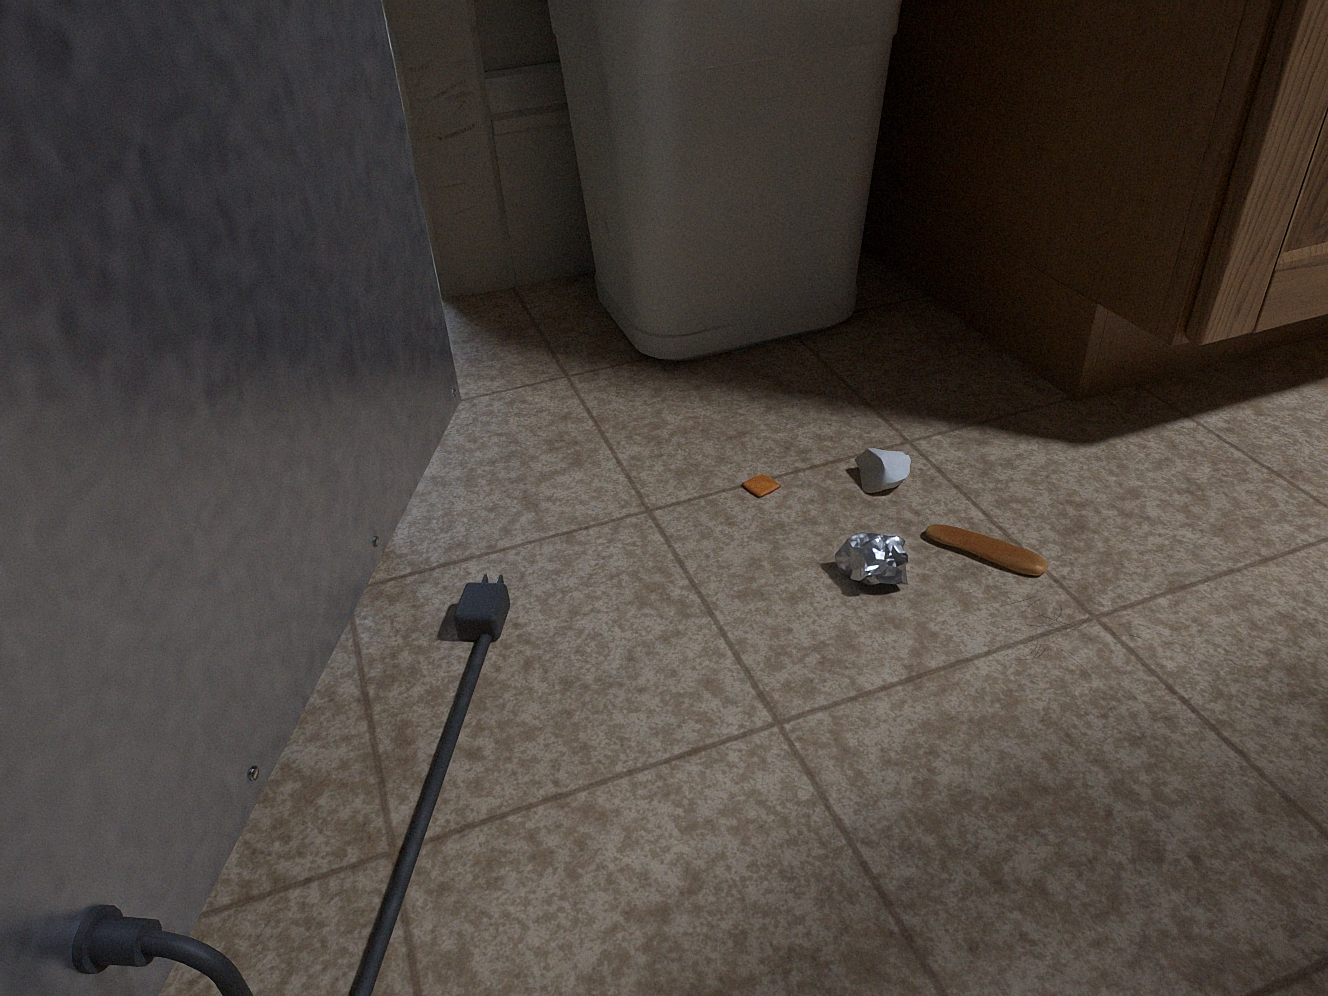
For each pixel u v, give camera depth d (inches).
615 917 21.51
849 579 29.80
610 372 40.52
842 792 23.77
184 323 16.77
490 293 47.13
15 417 13.11
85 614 14.52
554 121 43.75
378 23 24.45
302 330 20.91
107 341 14.87
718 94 34.30
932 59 39.98
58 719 14.02
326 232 21.91
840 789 23.84
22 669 13.33
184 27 16.60
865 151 37.83
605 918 21.50
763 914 21.39
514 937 21.26
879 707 25.80
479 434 37.27
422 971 20.76
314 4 21.13
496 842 23.15
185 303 16.79
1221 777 23.58
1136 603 28.38
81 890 14.56
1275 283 30.92
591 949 20.96
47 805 13.84
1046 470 33.68
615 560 31.04
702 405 38.13
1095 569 29.61
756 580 29.97
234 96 18.14
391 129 25.40
